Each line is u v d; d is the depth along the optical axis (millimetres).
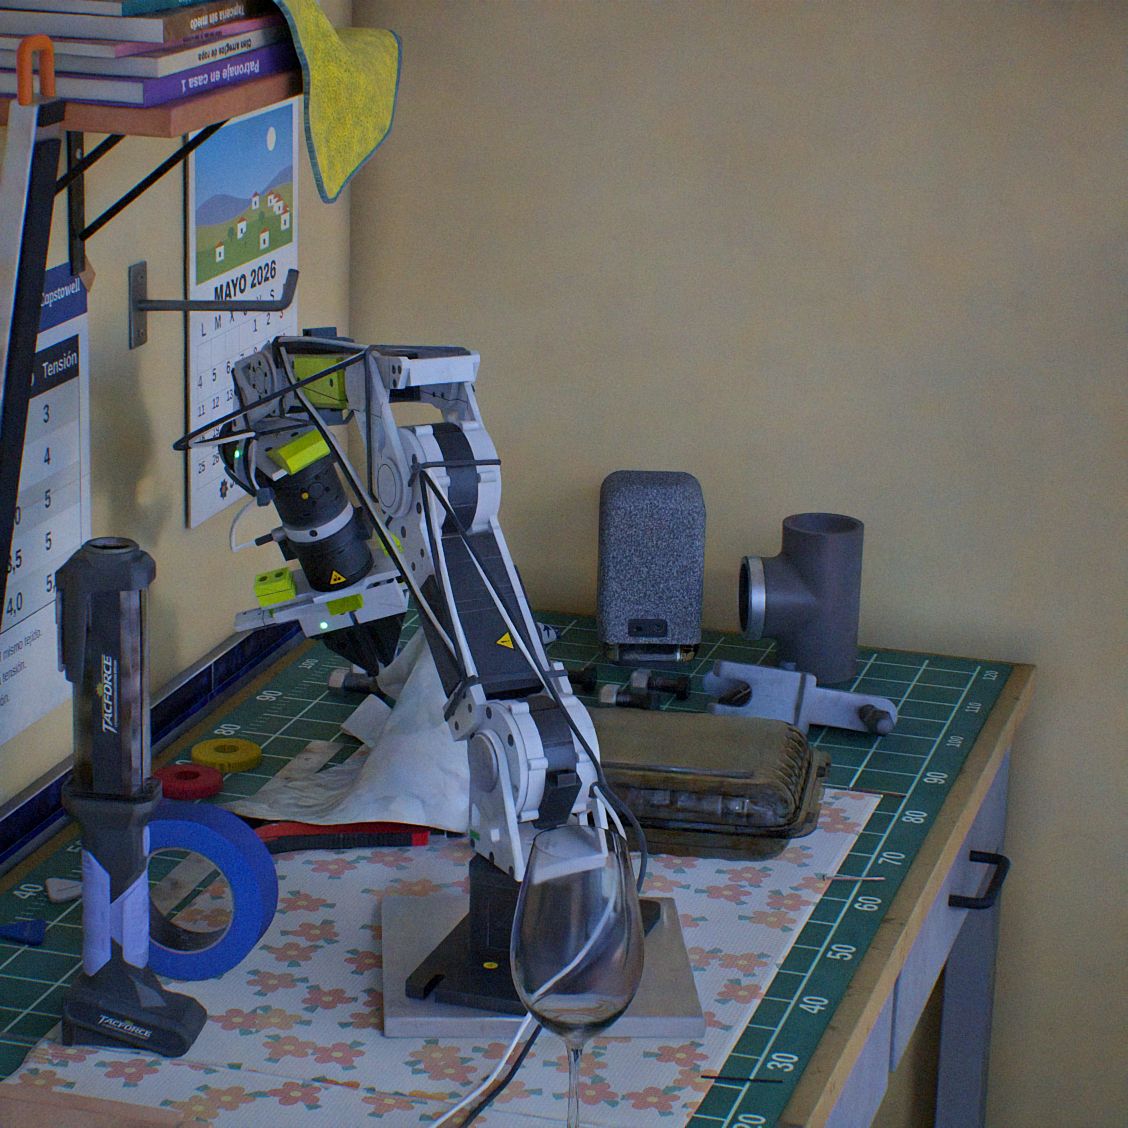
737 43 2979
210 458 2830
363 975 2267
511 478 3157
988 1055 3130
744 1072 2133
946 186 2957
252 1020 2188
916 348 3005
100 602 2054
